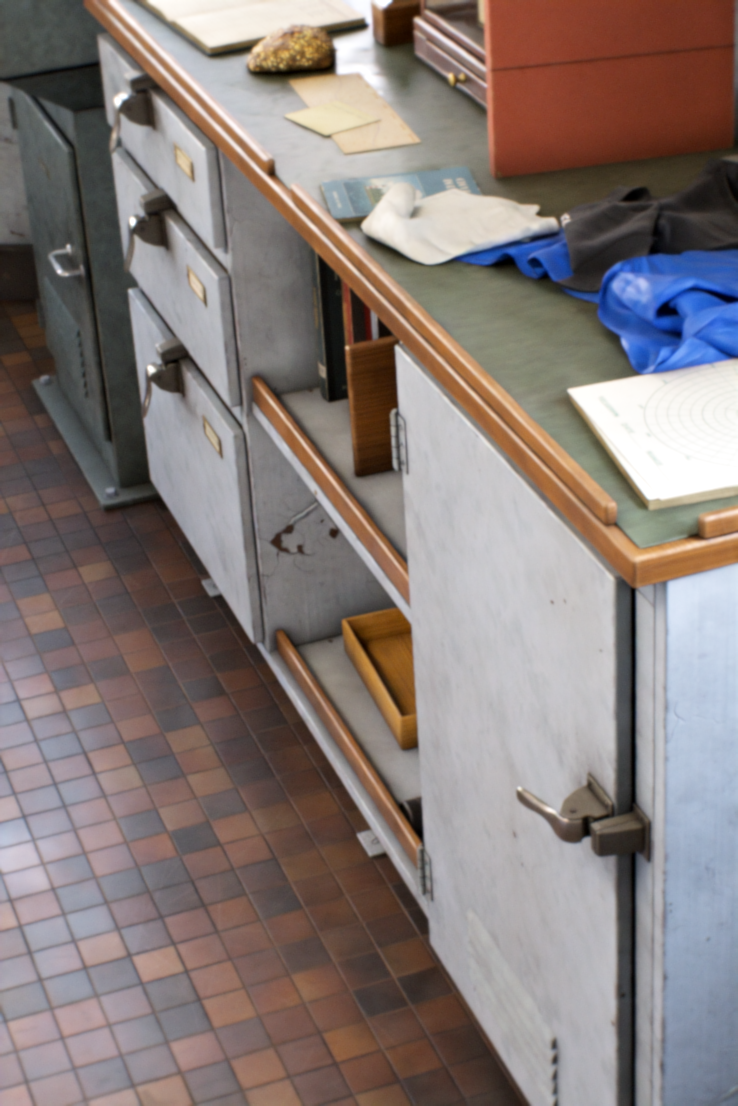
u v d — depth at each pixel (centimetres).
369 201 241.7
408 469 229.8
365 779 285.8
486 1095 254.2
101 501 376.2
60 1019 269.3
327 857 293.0
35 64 333.4
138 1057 262.9
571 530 191.5
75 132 348.7
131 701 326.8
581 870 207.3
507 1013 238.3
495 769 224.8
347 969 274.0
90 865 294.5
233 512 308.6
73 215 357.5
